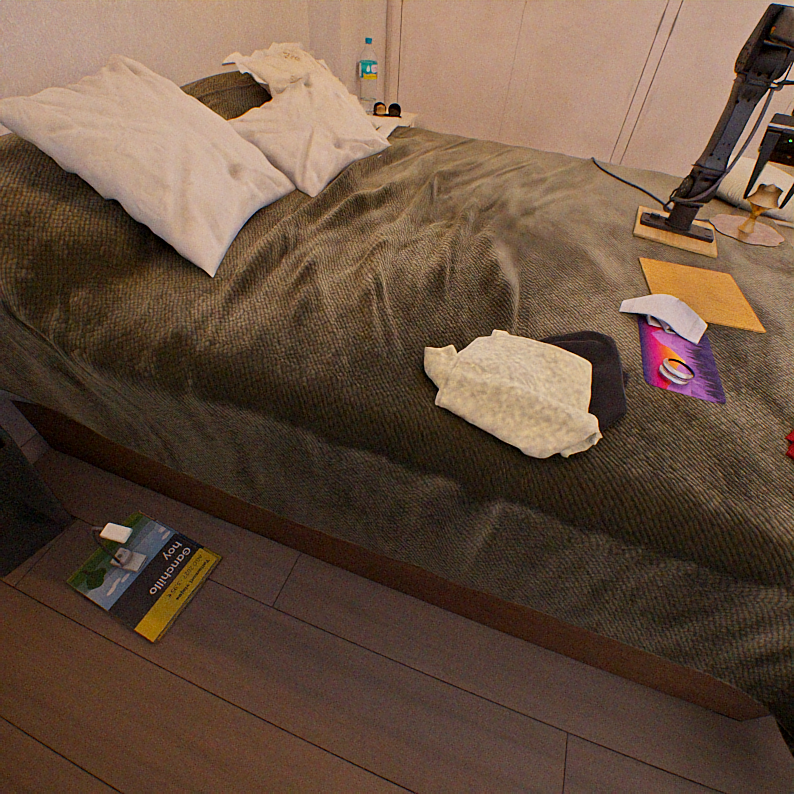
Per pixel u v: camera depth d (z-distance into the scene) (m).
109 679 0.850
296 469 0.731
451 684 0.884
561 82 2.102
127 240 0.823
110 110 0.804
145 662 0.876
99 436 1.012
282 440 0.687
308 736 0.809
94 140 0.757
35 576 0.979
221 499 1.003
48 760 0.753
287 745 0.797
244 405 0.657
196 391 0.667
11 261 0.727
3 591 0.950
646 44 1.892
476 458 0.579
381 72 2.309
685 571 0.550
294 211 1.059
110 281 0.780
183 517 1.108
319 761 0.783
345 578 1.025
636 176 1.411
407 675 0.891
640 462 0.572
